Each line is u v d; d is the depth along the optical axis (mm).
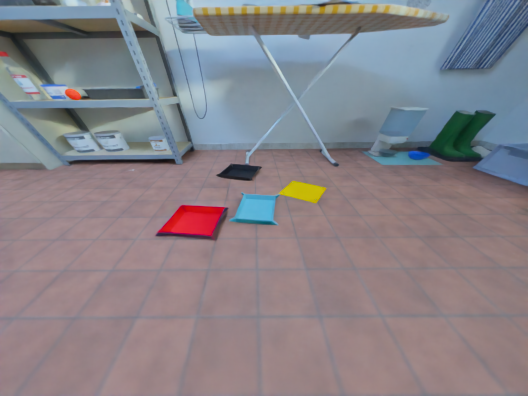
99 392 332
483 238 653
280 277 528
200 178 1110
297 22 786
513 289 490
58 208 847
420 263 564
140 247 634
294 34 967
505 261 567
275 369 356
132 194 951
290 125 1461
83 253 613
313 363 363
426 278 520
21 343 397
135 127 1469
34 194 962
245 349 384
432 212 789
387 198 891
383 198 891
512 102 1335
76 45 1085
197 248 627
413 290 490
